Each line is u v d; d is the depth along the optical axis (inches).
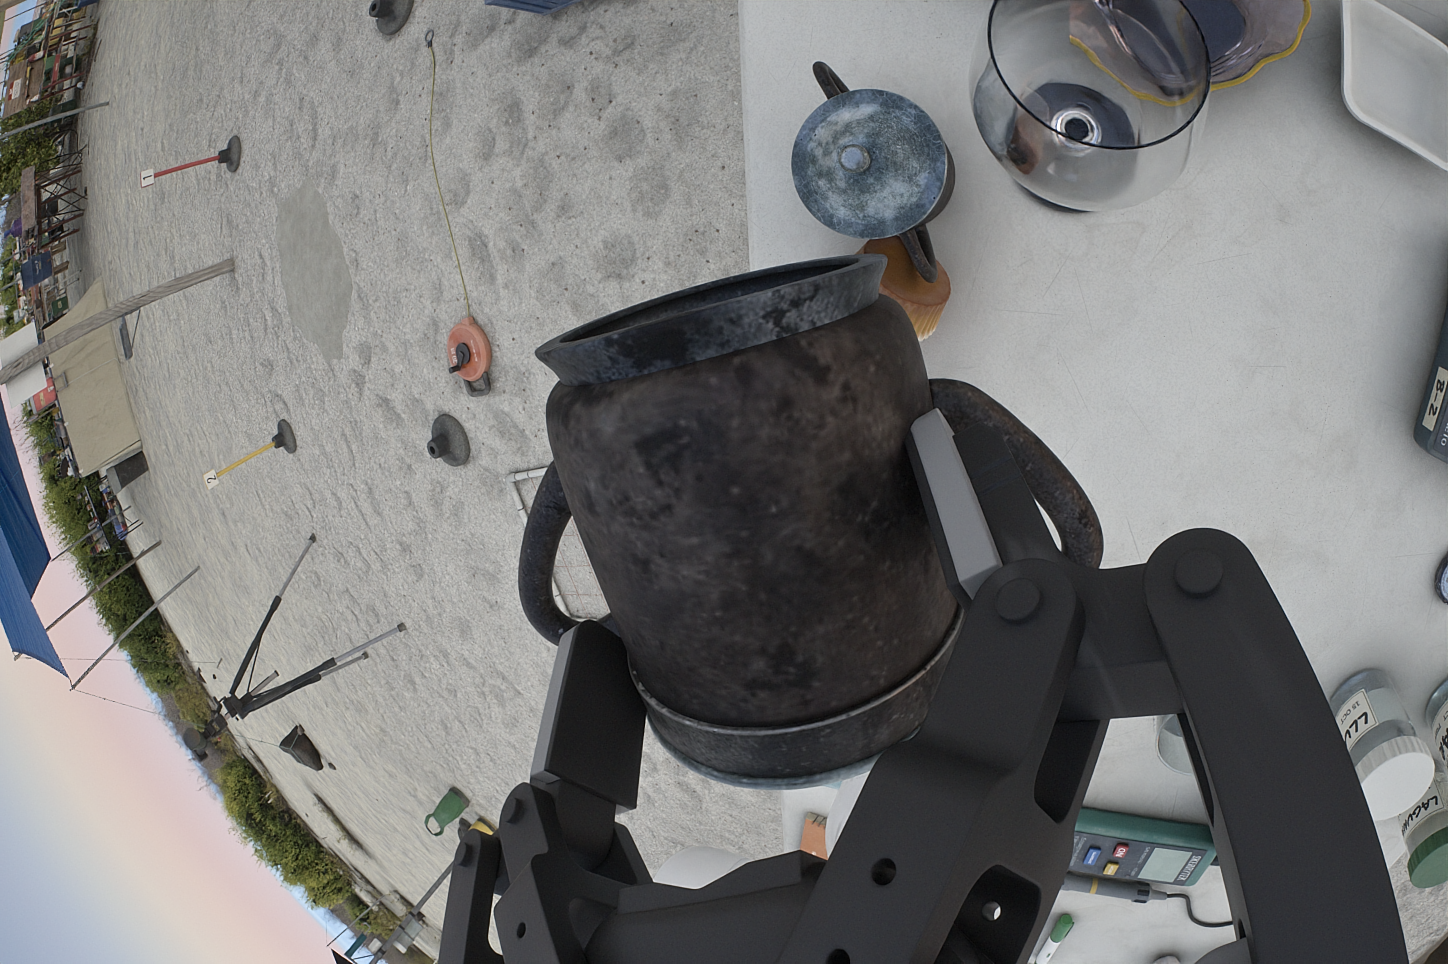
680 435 3.09
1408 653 11.97
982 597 2.54
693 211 41.38
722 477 3.19
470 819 145.42
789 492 3.27
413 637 98.93
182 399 105.32
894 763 2.16
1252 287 10.04
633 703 5.09
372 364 65.09
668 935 2.60
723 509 3.28
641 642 4.19
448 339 56.10
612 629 5.64
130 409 142.67
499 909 3.13
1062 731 2.75
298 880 512.33
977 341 13.72
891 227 10.19
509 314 53.08
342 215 53.34
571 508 3.97
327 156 48.87
